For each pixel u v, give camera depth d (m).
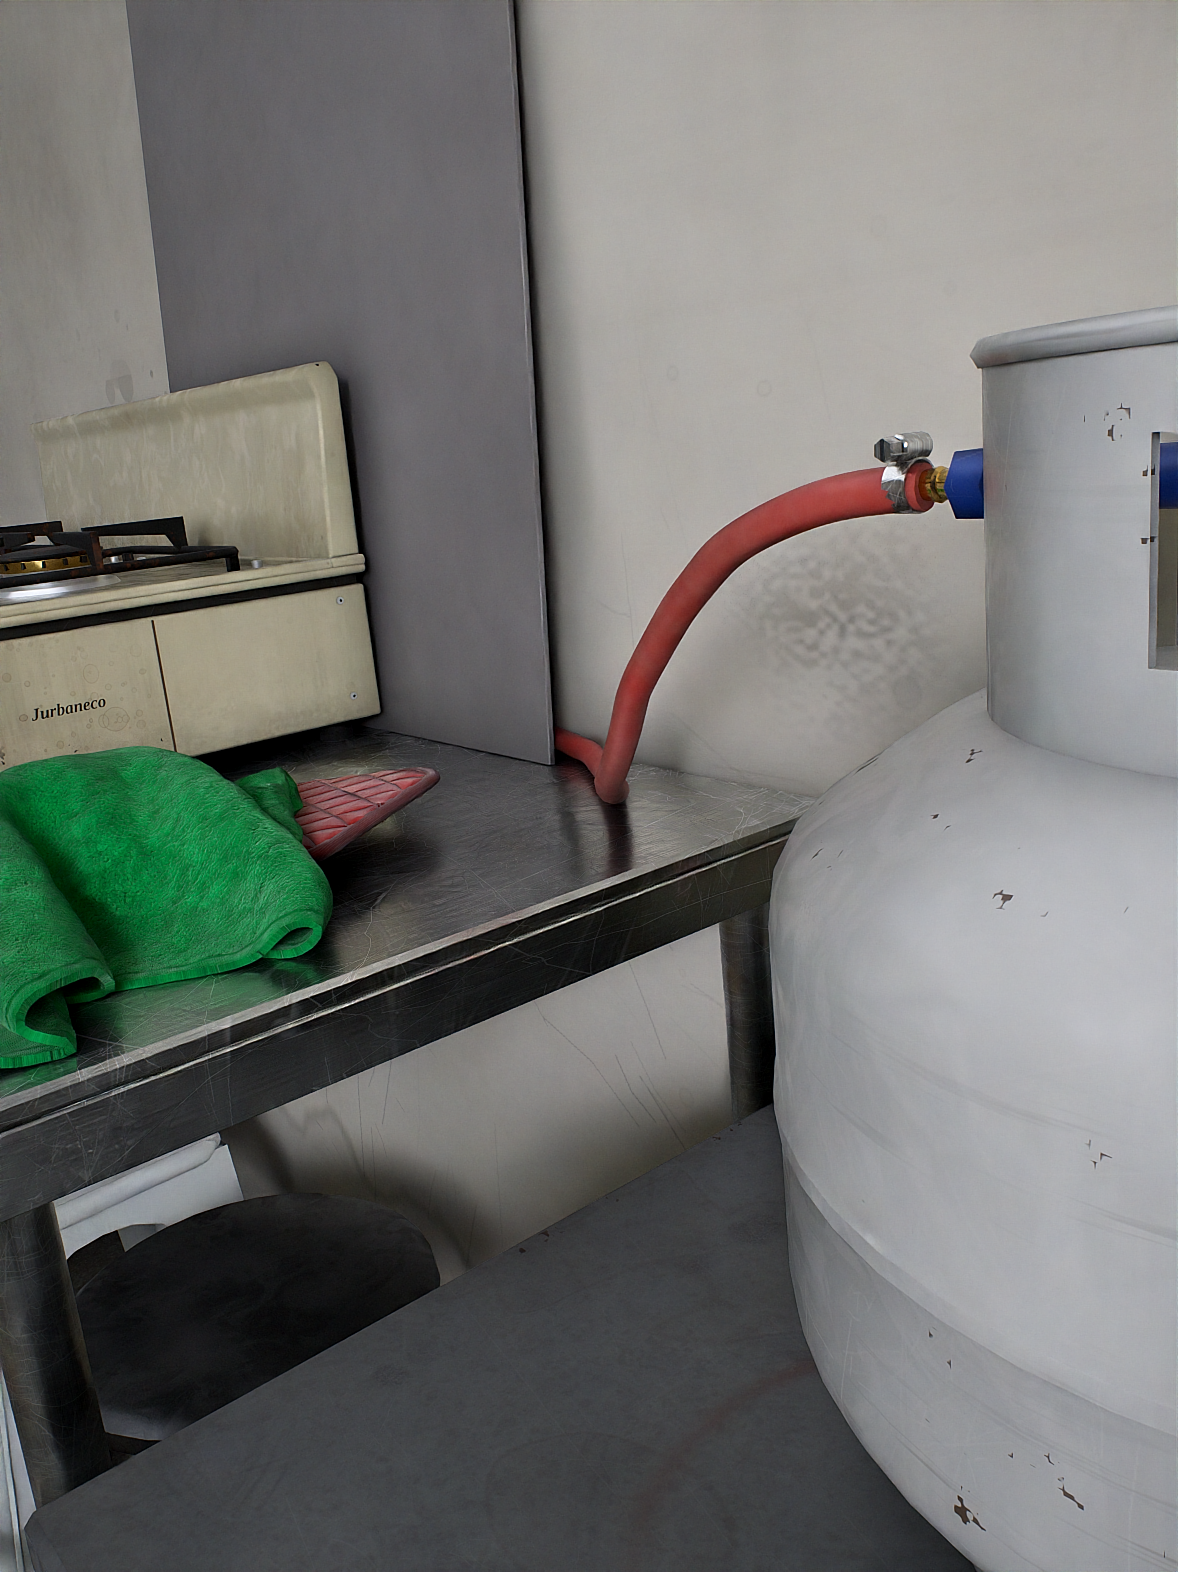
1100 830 0.283
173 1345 0.966
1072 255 0.568
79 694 0.875
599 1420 0.465
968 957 0.280
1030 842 0.292
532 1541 0.416
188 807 0.638
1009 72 0.570
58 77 1.331
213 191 1.101
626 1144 0.992
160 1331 0.983
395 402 0.945
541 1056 1.057
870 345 0.658
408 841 0.739
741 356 0.724
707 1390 0.474
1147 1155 0.244
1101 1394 0.262
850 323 0.664
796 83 0.655
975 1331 0.284
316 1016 0.548
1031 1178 0.264
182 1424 0.892
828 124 0.647
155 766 0.670
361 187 0.930
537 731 0.882
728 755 0.807
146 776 0.666
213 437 1.096
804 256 0.676
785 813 0.724
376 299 0.940
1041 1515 0.283
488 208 0.824
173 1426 0.892
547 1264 0.555
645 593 0.831
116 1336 0.983
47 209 1.434
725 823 0.716
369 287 0.944
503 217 0.815
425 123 0.859
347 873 0.692
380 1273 1.029
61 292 1.458
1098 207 0.554
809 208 0.667
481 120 0.815
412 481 0.946
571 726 0.923
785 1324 0.505
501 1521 0.425
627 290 0.780
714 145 0.704
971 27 0.579
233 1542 0.427
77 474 1.357
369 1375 0.498
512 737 0.906
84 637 0.872
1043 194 0.571
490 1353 0.504
